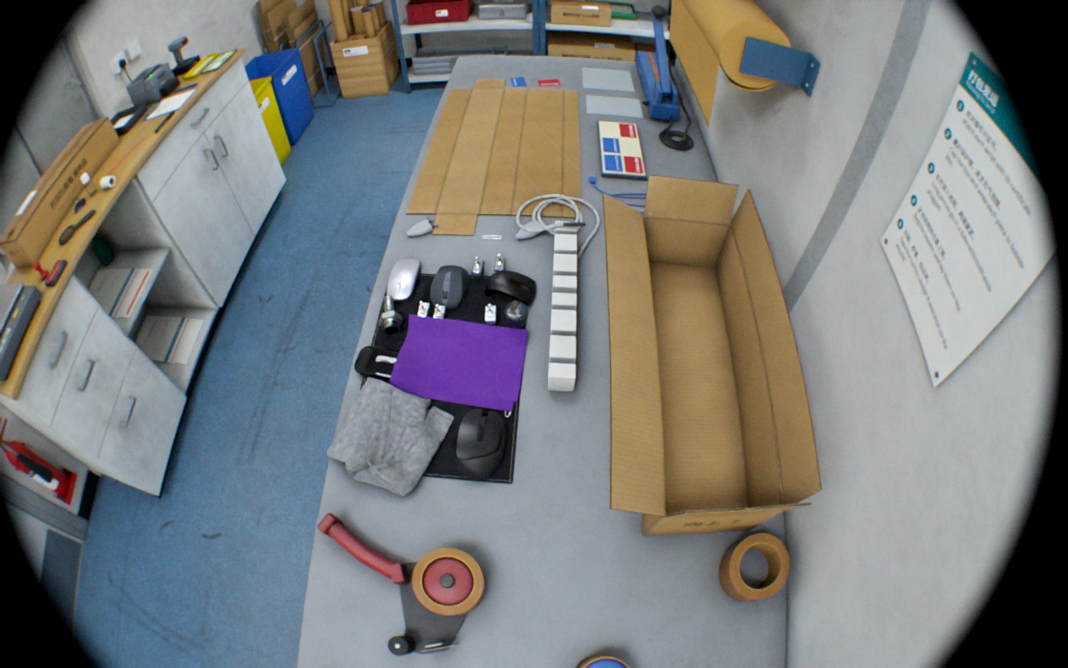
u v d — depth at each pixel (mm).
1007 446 248
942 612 274
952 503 315
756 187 933
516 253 1048
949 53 288
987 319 293
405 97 3031
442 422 829
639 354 721
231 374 1871
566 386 851
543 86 1457
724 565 654
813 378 683
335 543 715
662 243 971
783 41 620
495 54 2926
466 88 1456
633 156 1216
